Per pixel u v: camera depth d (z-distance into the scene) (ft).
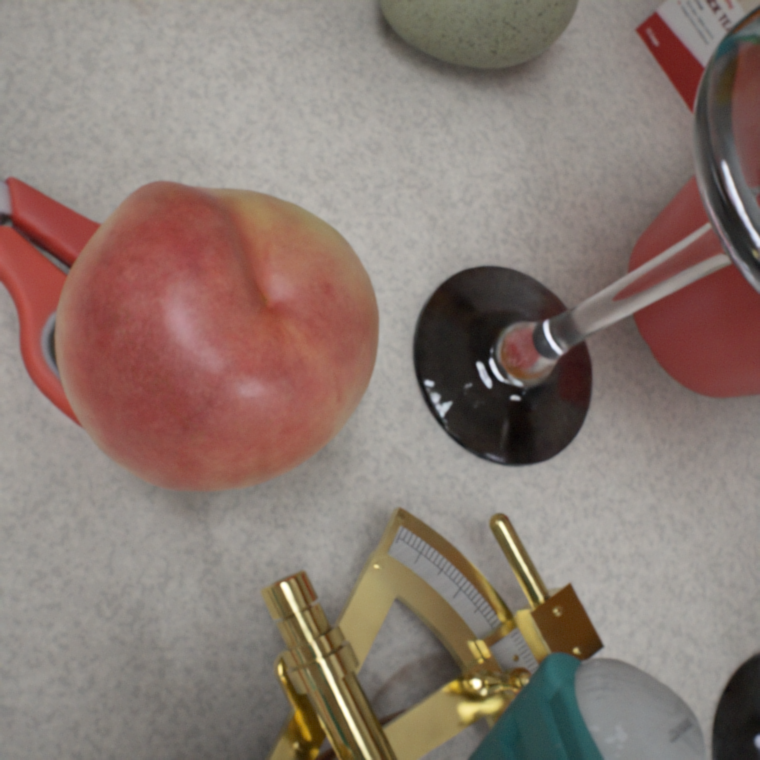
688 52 1.356
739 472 1.248
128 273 0.719
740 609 1.188
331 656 0.764
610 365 1.204
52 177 0.976
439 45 1.127
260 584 0.952
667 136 1.367
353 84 1.163
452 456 1.078
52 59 1.011
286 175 1.090
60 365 0.777
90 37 1.037
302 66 1.140
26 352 0.888
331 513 1.002
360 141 1.143
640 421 1.200
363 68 1.176
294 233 0.776
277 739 0.825
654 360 1.237
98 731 0.850
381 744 0.769
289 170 1.093
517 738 0.230
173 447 0.740
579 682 0.222
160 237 0.724
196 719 0.889
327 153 1.120
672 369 1.215
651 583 1.142
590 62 1.344
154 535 0.922
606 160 1.301
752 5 1.332
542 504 1.109
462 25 1.096
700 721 1.118
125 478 0.926
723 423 1.258
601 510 1.140
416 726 0.856
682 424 1.228
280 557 0.968
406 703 0.978
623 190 1.298
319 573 0.979
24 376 0.912
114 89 1.032
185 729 0.882
